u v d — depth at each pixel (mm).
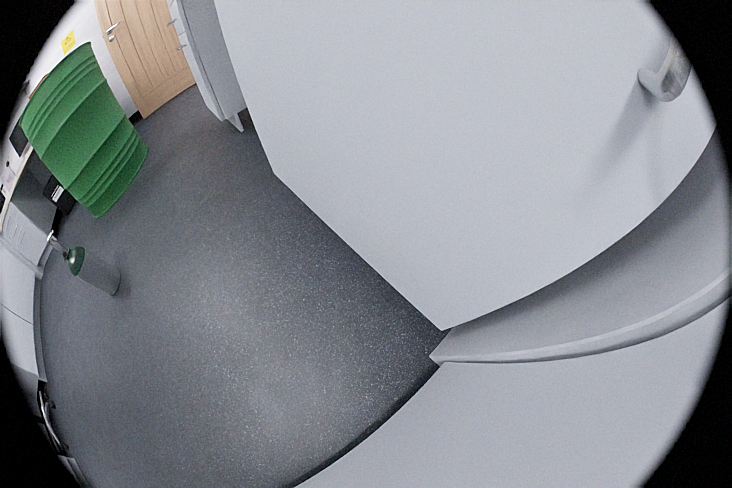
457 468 102
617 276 90
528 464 59
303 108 247
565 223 102
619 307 74
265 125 391
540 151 92
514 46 64
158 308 507
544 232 119
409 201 221
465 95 105
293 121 292
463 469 96
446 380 287
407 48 107
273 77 243
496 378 178
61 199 651
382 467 176
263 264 579
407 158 182
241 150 811
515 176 115
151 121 1144
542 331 152
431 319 398
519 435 87
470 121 115
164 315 498
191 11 333
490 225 158
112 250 603
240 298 534
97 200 631
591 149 66
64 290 478
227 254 594
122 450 214
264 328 500
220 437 353
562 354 115
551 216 109
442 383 290
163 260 584
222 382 428
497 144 112
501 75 81
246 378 439
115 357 402
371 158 220
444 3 68
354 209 338
